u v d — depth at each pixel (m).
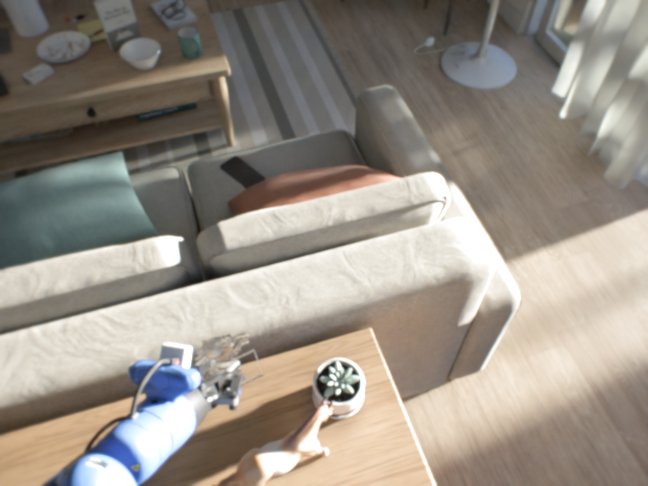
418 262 1.135
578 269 2.098
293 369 1.039
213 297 1.083
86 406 1.043
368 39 2.954
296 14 3.077
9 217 1.475
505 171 2.395
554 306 2.003
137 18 2.300
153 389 0.669
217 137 2.495
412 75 2.778
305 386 1.020
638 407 1.786
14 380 0.980
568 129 2.554
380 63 2.833
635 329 1.951
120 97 2.097
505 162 2.426
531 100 2.672
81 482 0.503
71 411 1.040
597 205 2.286
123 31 2.128
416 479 0.926
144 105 2.158
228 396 0.744
